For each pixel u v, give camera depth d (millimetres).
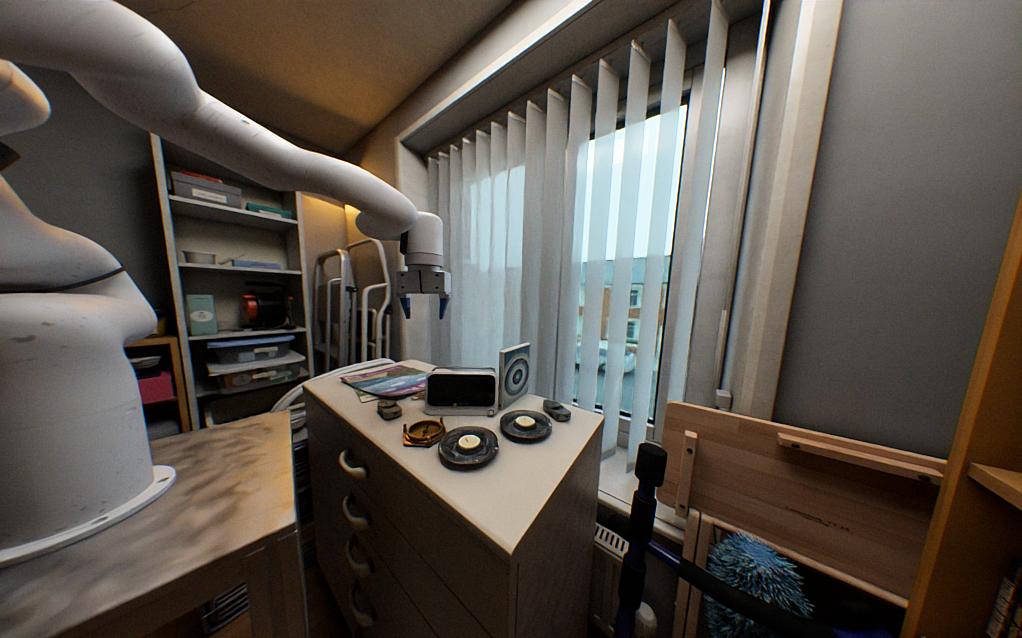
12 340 201
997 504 264
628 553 444
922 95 337
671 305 739
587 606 595
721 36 551
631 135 651
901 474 343
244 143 284
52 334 213
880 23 352
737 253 638
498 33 746
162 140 845
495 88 806
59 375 221
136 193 962
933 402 351
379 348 1240
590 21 608
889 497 363
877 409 380
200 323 940
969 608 279
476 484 341
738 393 490
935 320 344
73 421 230
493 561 271
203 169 1038
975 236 322
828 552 404
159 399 864
